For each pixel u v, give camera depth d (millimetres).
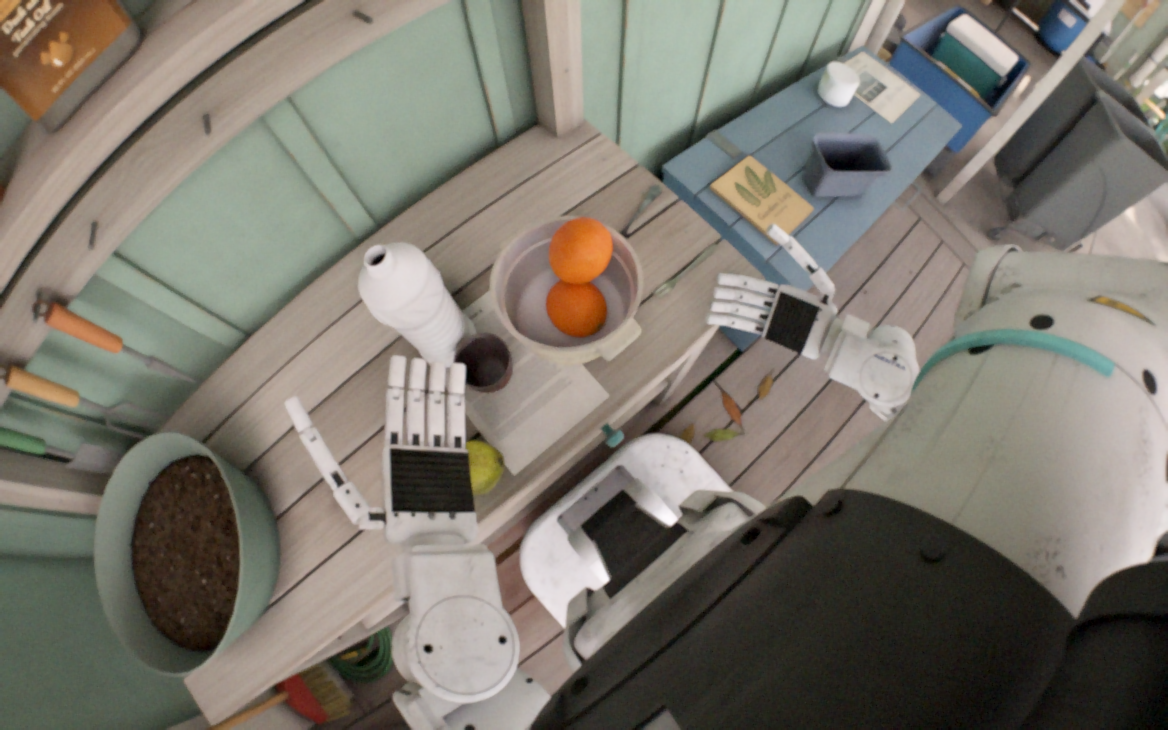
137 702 490
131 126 193
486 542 1357
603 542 731
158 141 323
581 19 678
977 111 1388
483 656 271
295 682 915
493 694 260
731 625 93
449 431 419
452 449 403
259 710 734
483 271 697
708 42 959
